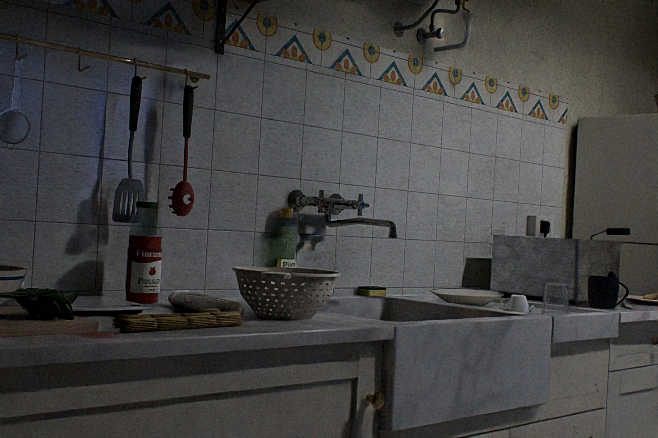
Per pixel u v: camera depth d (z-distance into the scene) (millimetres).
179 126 2053
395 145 2591
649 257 3037
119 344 1301
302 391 1611
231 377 1484
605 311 2398
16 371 1217
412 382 1781
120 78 1940
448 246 2784
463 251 2840
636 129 3095
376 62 2518
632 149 3103
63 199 1853
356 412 1703
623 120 3134
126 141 1955
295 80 2304
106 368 1316
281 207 2284
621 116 3140
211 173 2122
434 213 2729
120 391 1334
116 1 1924
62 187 1851
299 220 2330
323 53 2370
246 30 2181
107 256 1931
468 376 1914
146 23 1979
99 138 1908
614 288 2479
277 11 2265
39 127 1811
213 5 2108
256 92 2213
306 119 2336
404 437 1807
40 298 1360
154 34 1997
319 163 2375
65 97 1849
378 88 2531
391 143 2578
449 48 2666
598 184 3194
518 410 2101
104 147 1917
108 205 1929
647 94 3728
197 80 2075
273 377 1550
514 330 2034
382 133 2549
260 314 1741
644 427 2621
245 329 1532
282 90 2274
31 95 1796
